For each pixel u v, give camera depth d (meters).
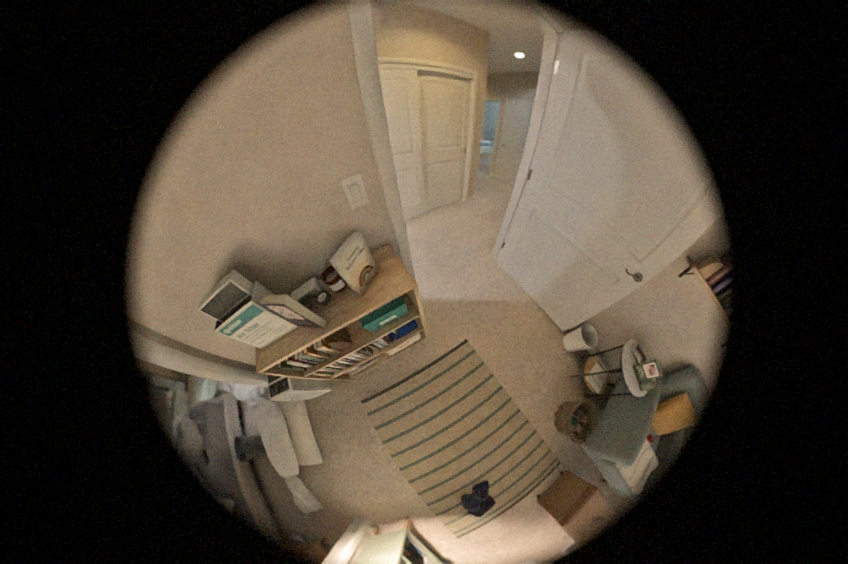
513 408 0.880
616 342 0.728
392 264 0.593
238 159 0.151
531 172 0.830
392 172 0.444
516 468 0.586
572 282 0.922
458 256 1.786
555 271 1.036
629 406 0.386
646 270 0.385
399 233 0.660
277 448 0.444
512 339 1.208
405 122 1.174
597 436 0.434
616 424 0.378
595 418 0.548
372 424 0.865
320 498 0.396
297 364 0.516
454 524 0.338
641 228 0.353
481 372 1.075
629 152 0.236
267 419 0.554
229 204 0.198
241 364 0.520
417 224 2.197
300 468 0.535
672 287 0.275
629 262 0.476
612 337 0.762
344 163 0.346
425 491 0.545
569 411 0.666
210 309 0.203
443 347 1.219
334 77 0.147
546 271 1.120
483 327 1.294
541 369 1.024
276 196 0.287
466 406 0.935
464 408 0.927
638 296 0.513
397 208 0.562
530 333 1.219
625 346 0.523
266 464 0.445
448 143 1.631
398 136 1.274
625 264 0.504
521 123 1.993
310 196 0.356
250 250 0.320
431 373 1.098
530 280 1.332
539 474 0.507
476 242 1.919
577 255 0.805
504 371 1.063
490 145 5.420
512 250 1.374
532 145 0.688
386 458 0.711
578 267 0.832
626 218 0.413
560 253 0.929
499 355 1.142
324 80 0.141
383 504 0.458
